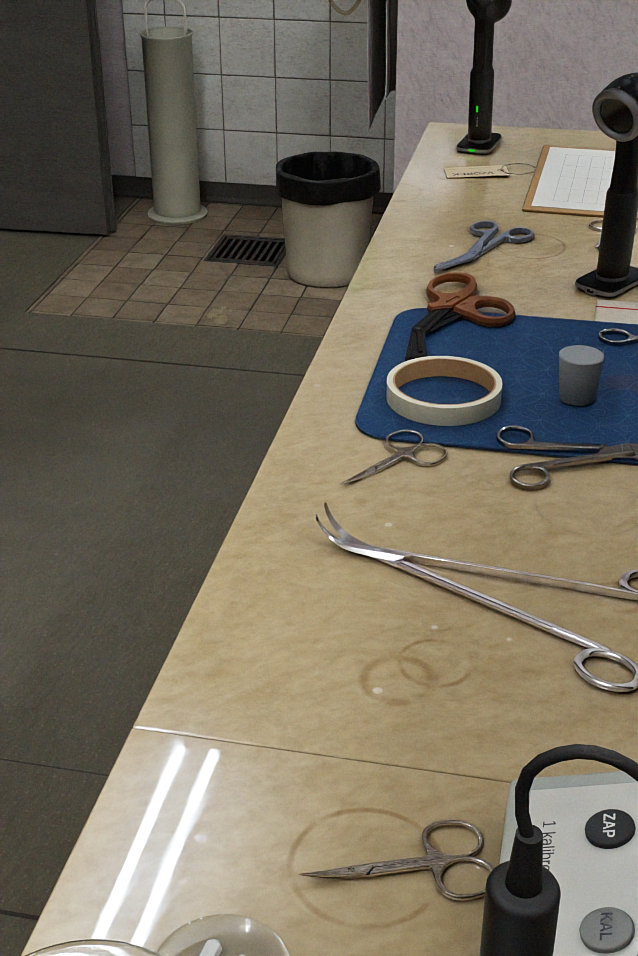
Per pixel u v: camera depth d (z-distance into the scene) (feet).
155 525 7.698
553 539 2.776
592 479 2.984
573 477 2.992
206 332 9.994
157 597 7.089
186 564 7.354
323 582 2.649
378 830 2.074
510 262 4.108
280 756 2.219
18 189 11.639
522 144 5.160
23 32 10.904
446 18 9.243
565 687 2.366
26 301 10.522
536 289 3.923
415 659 2.437
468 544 2.762
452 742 2.245
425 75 9.475
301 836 2.064
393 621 2.537
